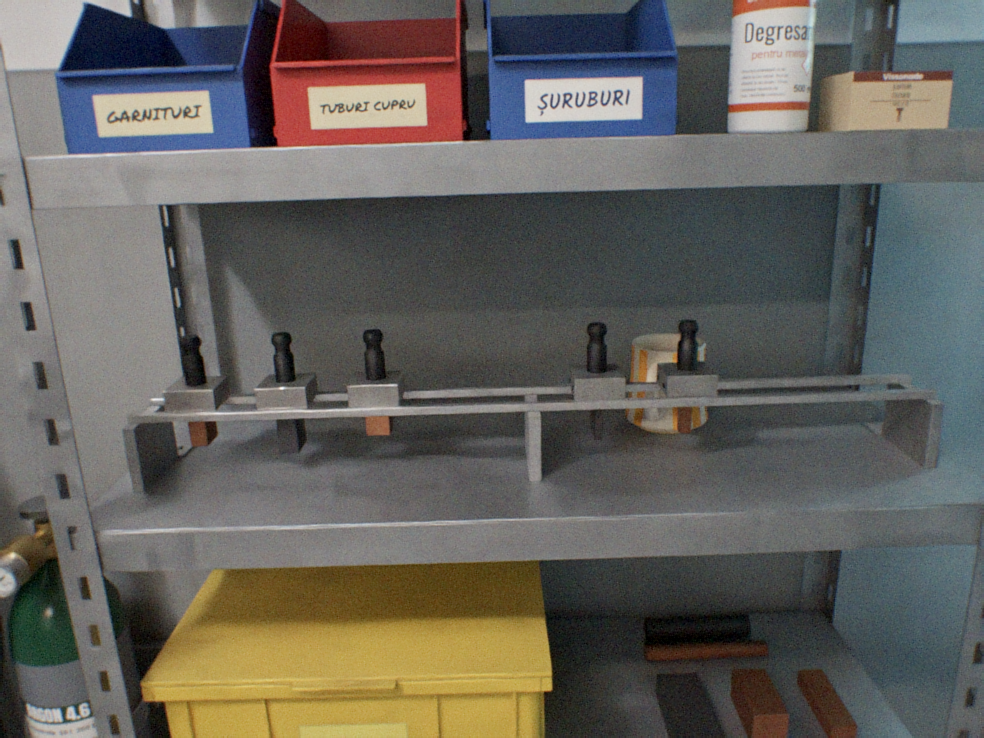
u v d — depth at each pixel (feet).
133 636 3.810
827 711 2.930
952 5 3.027
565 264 3.307
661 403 2.480
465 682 2.468
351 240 3.270
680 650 3.334
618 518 2.248
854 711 3.016
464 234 3.267
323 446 2.847
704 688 3.176
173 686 2.465
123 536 2.248
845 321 3.282
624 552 2.278
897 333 3.407
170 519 2.313
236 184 1.969
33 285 2.027
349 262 3.296
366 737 2.567
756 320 3.385
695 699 2.973
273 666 2.524
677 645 3.351
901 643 3.865
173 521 2.300
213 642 2.656
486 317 3.370
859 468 2.520
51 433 2.235
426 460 2.694
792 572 3.742
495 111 2.017
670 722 2.879
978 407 3.510
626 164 1.964
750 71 2.218
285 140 2.032
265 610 2.835
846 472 2.494
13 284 2.026
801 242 3.290
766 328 3.395
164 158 1.949
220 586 3.000
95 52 2.174
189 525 2.272
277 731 2.559
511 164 1.962
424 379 3.447
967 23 3.047
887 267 3.323
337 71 1.985
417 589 2.944
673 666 3.317
